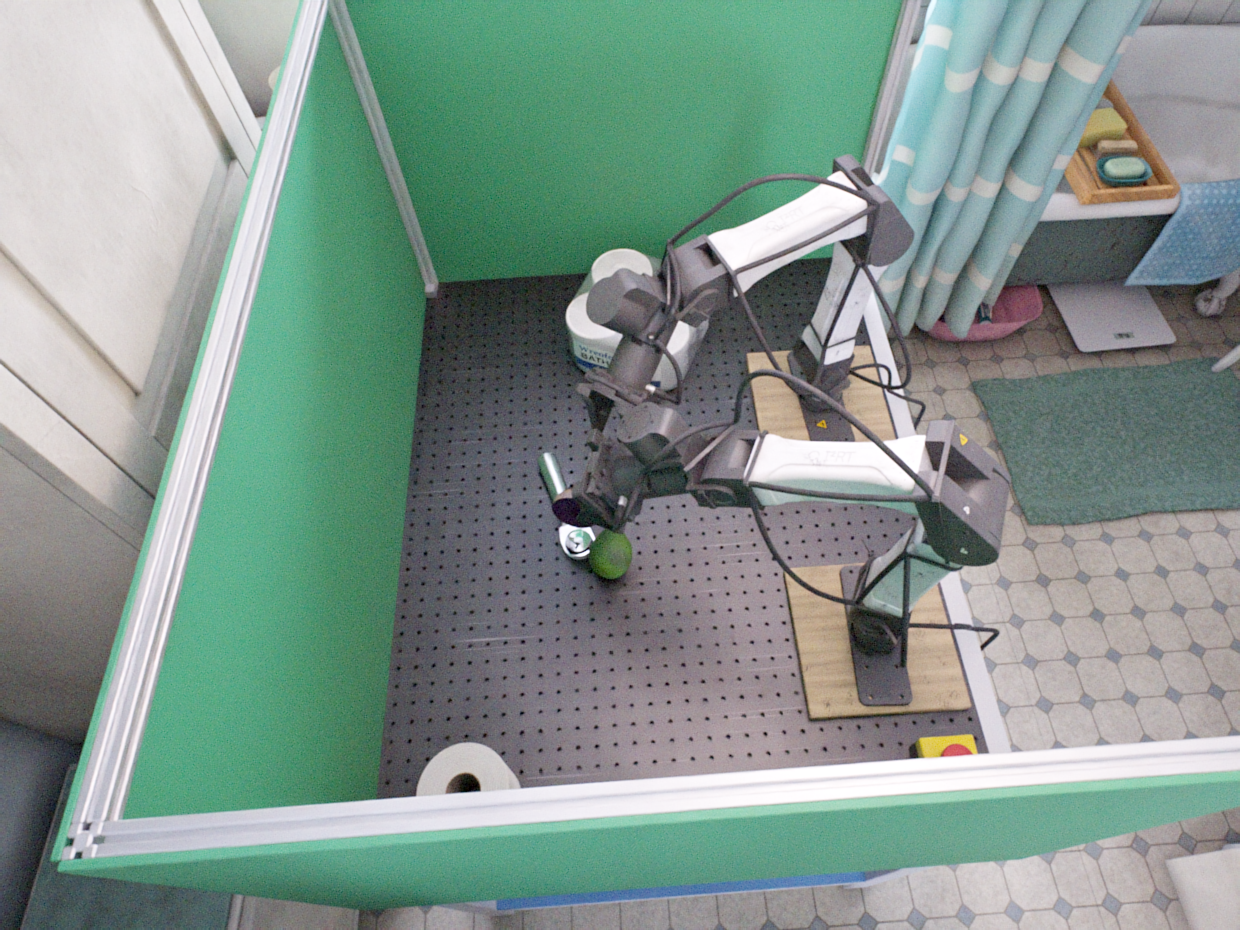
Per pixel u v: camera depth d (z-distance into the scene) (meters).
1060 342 2.435
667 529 1.231
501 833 0.479
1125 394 2.320
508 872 0.677
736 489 0.863
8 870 1.180
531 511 1.253
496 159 1.293
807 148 1.316
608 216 1.409
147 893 1.159
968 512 0.740
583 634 1.145
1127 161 1.924
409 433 1.313
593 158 1.304
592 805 0.487
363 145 1.171
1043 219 1.959
